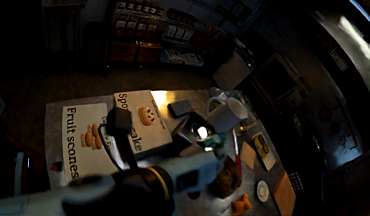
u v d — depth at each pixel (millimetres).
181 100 599
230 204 461
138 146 320
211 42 2172
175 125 540
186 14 1398
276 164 771
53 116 306
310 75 1609
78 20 1006
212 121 524
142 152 329
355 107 1001
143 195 131
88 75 1374
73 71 1280
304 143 1558
